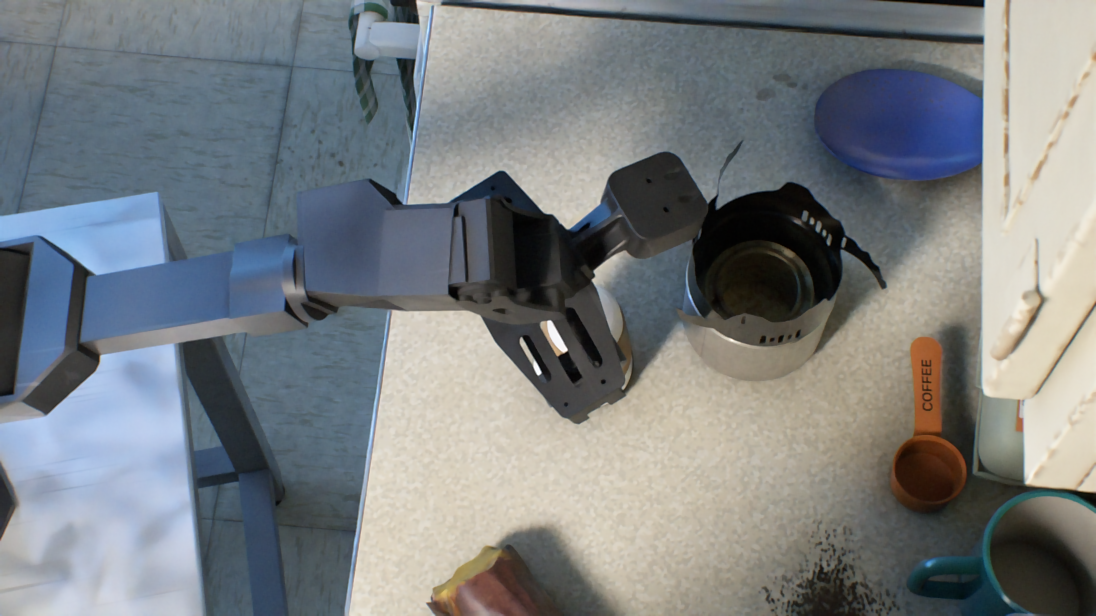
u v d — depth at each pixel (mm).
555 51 1344
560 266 989
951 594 1153
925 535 1195
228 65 2403
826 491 1208
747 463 1216
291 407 2213
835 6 1367
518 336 1058
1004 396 689
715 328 1152
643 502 1206
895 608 1176
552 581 1186
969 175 1299
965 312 1257
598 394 1039
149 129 2366
